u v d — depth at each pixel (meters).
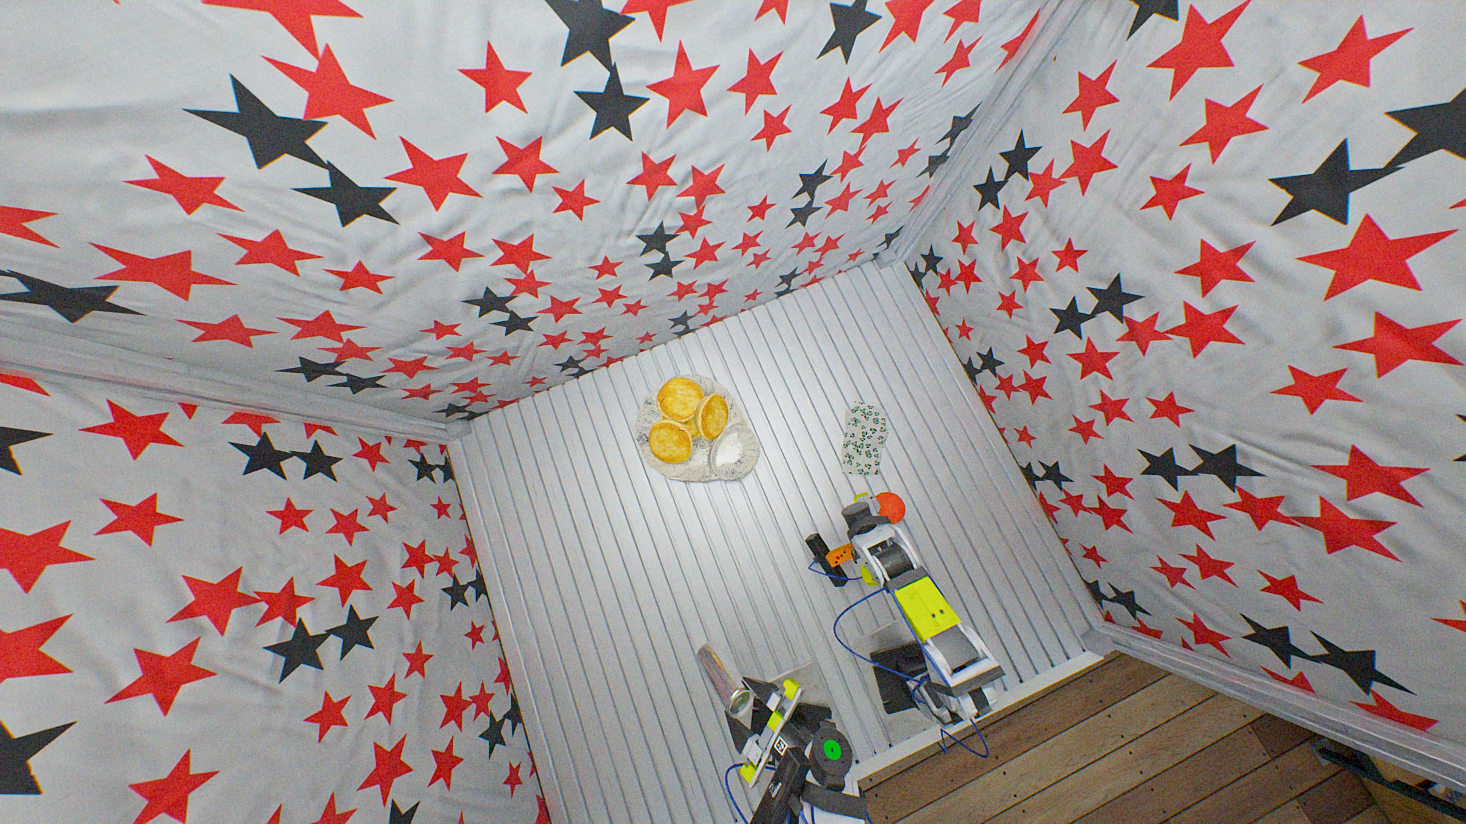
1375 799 1.424
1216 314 0.506
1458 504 0.391
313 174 0.367
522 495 0.948
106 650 0.380
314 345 0.559
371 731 0.570
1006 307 0.808
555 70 0.367
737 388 0.995
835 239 0.875
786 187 0.648
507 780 0.760
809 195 0.692
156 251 0.374
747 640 0.893
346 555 0.636
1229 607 0.629
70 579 0.377
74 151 0.293
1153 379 0.604
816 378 1.011
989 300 0.843
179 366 0.493
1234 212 0.457
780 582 0.916
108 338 0.433
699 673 0.870
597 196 0.516
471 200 0.452
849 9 0.422
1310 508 0.494
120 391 0.458
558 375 0.951
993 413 0.967
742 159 0.556
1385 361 0.399
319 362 0.594
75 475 0.404
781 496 0.954
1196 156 0.468
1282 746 1.467
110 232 0.346
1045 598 0.893
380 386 0.709
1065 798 1.441
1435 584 0.424
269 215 0.384
